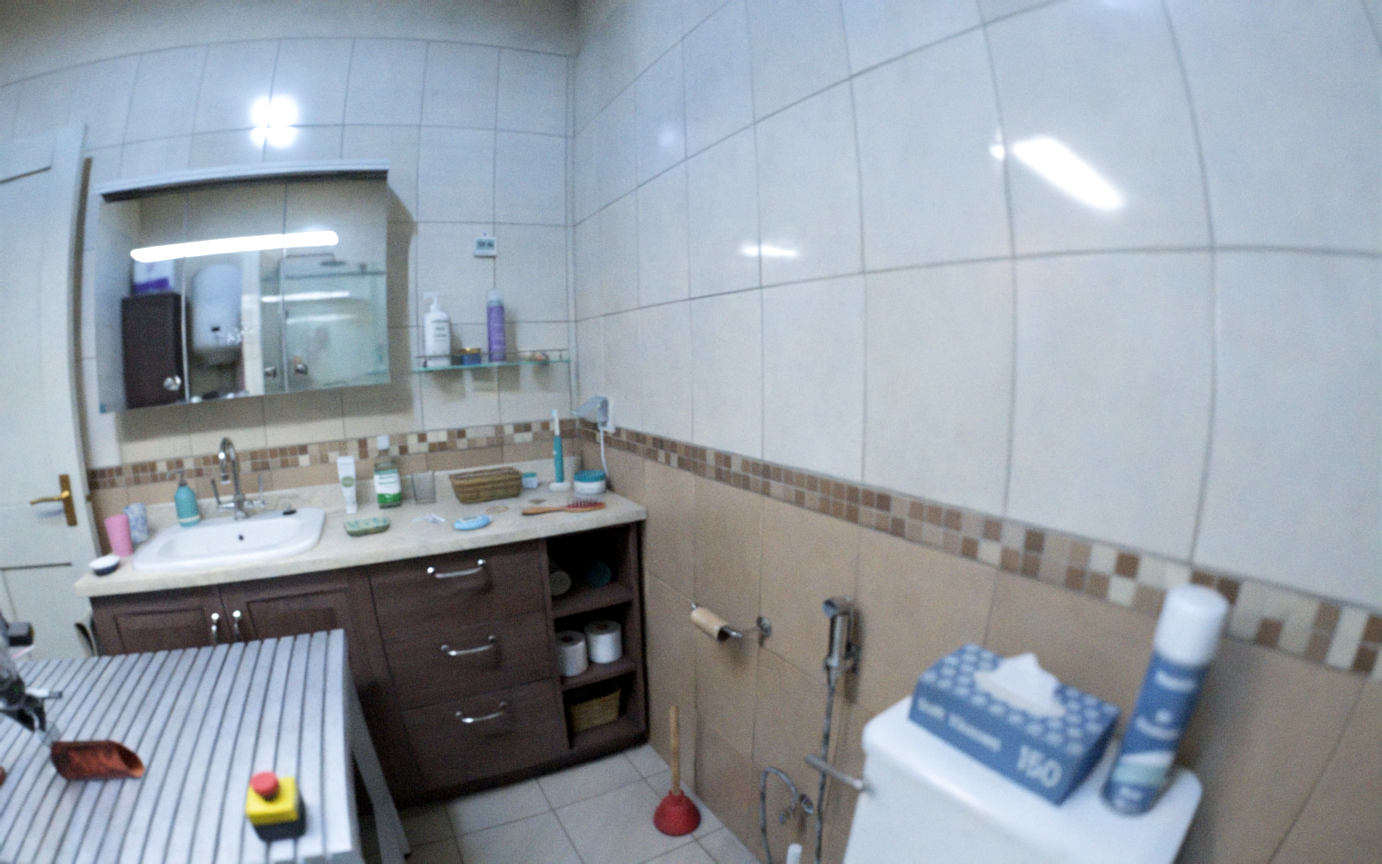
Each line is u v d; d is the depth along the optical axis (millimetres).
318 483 1505
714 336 1168
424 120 1498
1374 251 204
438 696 1305
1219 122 320
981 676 562
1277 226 297
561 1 1639
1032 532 602
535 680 1441
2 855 224
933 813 504
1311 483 297
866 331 813
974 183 610
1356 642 235
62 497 937
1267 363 334
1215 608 318
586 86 1629
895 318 762
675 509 1391
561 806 1412
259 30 1154
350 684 1049
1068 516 557
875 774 585
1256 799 302
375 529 1282
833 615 828
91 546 1018
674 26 1146
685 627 1409
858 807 615
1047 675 488
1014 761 460
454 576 1257
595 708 1626
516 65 1607
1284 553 323
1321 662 270
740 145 1010
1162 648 356
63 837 326
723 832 1307
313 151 1343
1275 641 323
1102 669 511
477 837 1258
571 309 1850
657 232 1328
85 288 1026
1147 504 467
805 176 874
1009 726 470
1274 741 301
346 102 1360
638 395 1505
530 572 1399
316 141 1341
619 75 1419
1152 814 346
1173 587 438
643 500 1544
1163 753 339
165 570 927
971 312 650
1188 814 326
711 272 1150
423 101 1483
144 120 1023
